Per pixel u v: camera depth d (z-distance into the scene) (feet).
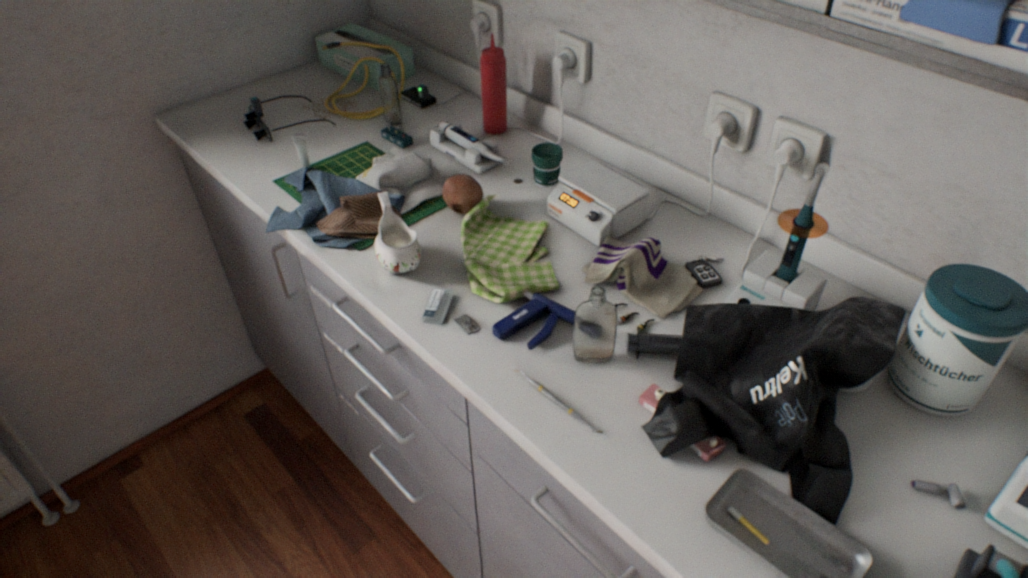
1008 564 2.379
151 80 5.176
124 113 5.158
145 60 5.083
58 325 5.581
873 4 2.692
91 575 5.748
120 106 5.117
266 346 6.496
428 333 3.555
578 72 4.541
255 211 4.507
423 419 4.189
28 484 5.701
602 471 2.940
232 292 6.521
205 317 6.472
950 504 2.806
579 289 3.782
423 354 3.515
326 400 5.759
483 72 4.721
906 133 3.247
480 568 4.706
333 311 4.517
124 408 6.358
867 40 2.733
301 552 5.861
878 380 3.282
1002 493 2.649
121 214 5.498
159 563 5.813
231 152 4.888
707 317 3.470
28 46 4.570
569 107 4.821
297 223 4.250
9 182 4.867
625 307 3.671
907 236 3.471
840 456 2.955
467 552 4.761
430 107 5.337
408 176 4.437
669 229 4.161
